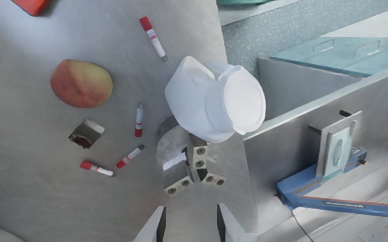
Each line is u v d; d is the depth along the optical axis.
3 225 0.393
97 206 0.455
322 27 1.448
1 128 0.307
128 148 0.407
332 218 0.841
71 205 0.428
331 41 1.170
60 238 0.464
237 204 0.670
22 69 0.280
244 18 1.207
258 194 0.687
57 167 0.372
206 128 0.203
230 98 0.174
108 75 0.292
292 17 1.320
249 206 0.706
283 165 0.651
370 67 0.732
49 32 0.270
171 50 0.340
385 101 0.679
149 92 0.363
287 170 0.676
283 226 0.867
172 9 0.309
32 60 0.279
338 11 1.428
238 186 0.619
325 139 0.555
